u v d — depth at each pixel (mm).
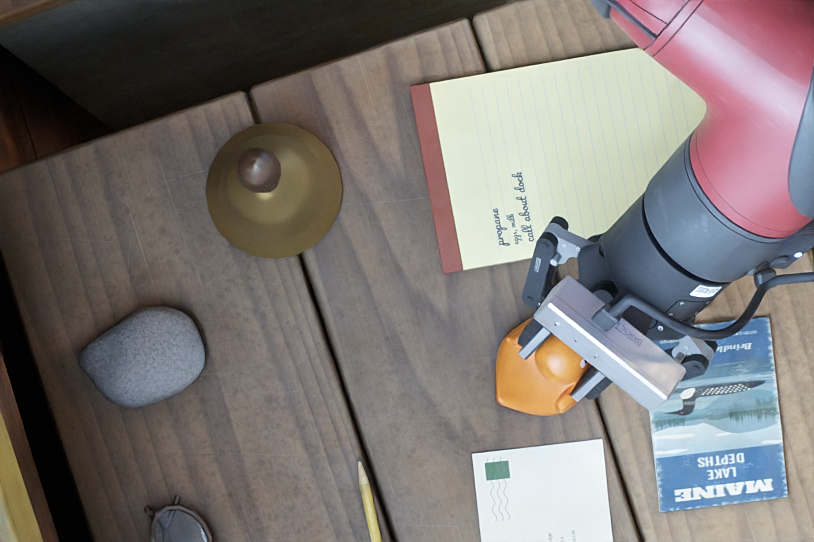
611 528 1242
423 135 1240
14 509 900
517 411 1245
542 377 1215
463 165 1240
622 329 1053
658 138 1241
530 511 1241
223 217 1227
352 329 1246
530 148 1241
